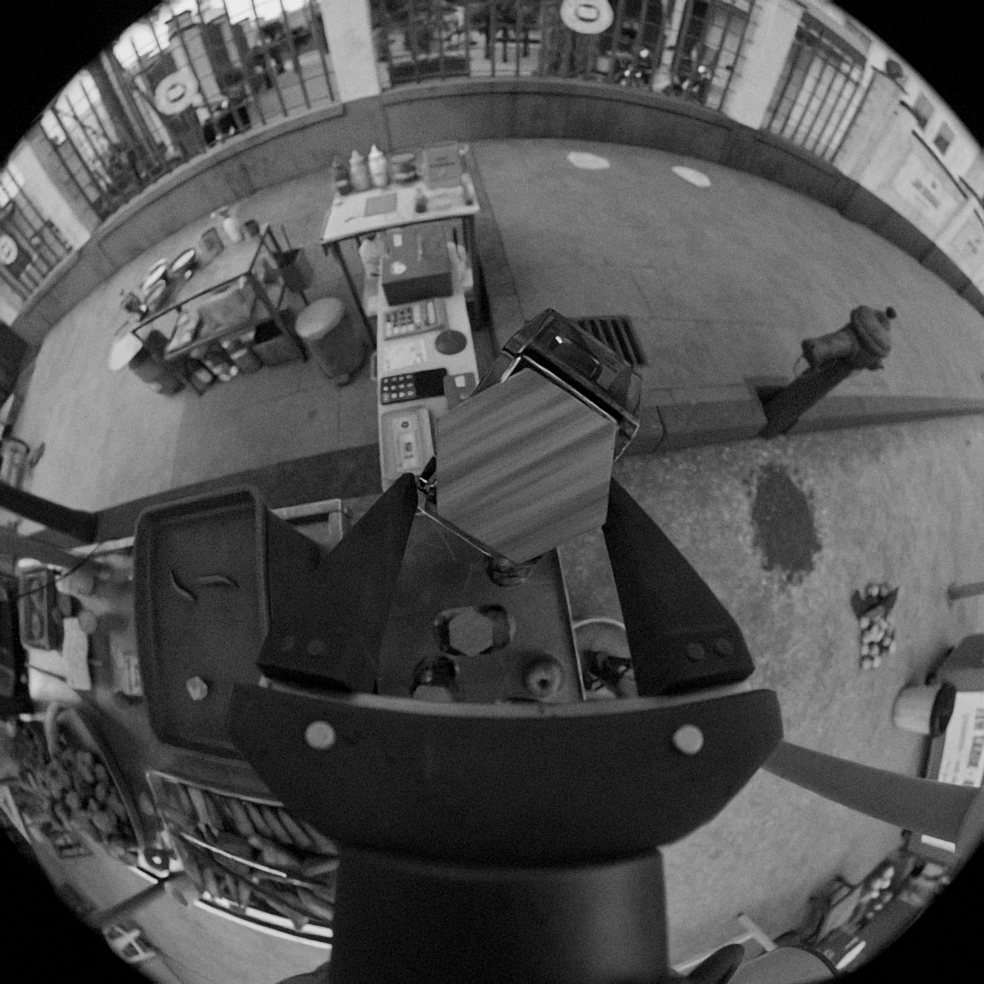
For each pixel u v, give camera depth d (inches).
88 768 11.20
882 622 50.84
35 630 14.78
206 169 64.44
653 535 4.06
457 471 4.36
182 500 13.18
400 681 19.38
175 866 11.49
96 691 15.95
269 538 13.93
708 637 2.87
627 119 78.69
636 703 2.68
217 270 45.75
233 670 12.07
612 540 4.51
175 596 12.84
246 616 12.78
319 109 61.60
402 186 46.75
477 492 4.40
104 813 9.26
